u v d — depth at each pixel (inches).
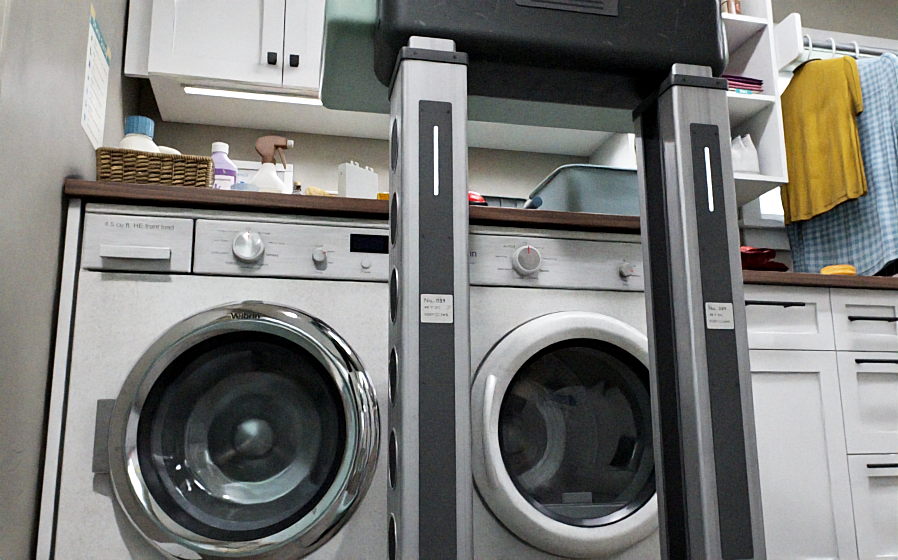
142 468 57.08
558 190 76.07
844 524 79.79
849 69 93.81
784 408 81.05
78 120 65.39
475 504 65.08
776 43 103.99
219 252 63.66
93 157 71.25
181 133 94.31
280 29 86.31
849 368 83.63
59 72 59.21
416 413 33.08
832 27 123.20
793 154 102.85
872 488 81.81
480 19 37.93
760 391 80.74
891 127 92.25
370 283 66.53
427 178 35.19
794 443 80.54
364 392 58.03
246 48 85.24
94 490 58.19
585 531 65.07
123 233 62.08
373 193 73.48
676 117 38.92
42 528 56.86
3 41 47.50
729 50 111.74
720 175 38.68
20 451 53.18
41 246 56.26
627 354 69.56
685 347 37.09
